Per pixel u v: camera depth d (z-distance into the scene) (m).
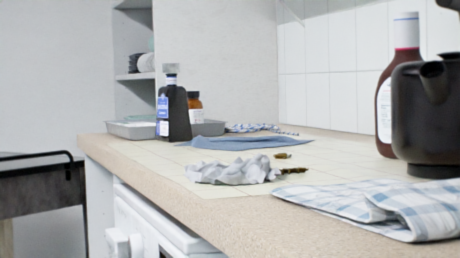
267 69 2.240
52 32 2.838
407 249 0.581
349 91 1.790
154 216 1.157
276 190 0.855
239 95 2.218
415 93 0.936
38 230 2.868
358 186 0.867
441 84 0.893
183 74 2.161
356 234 0.642
